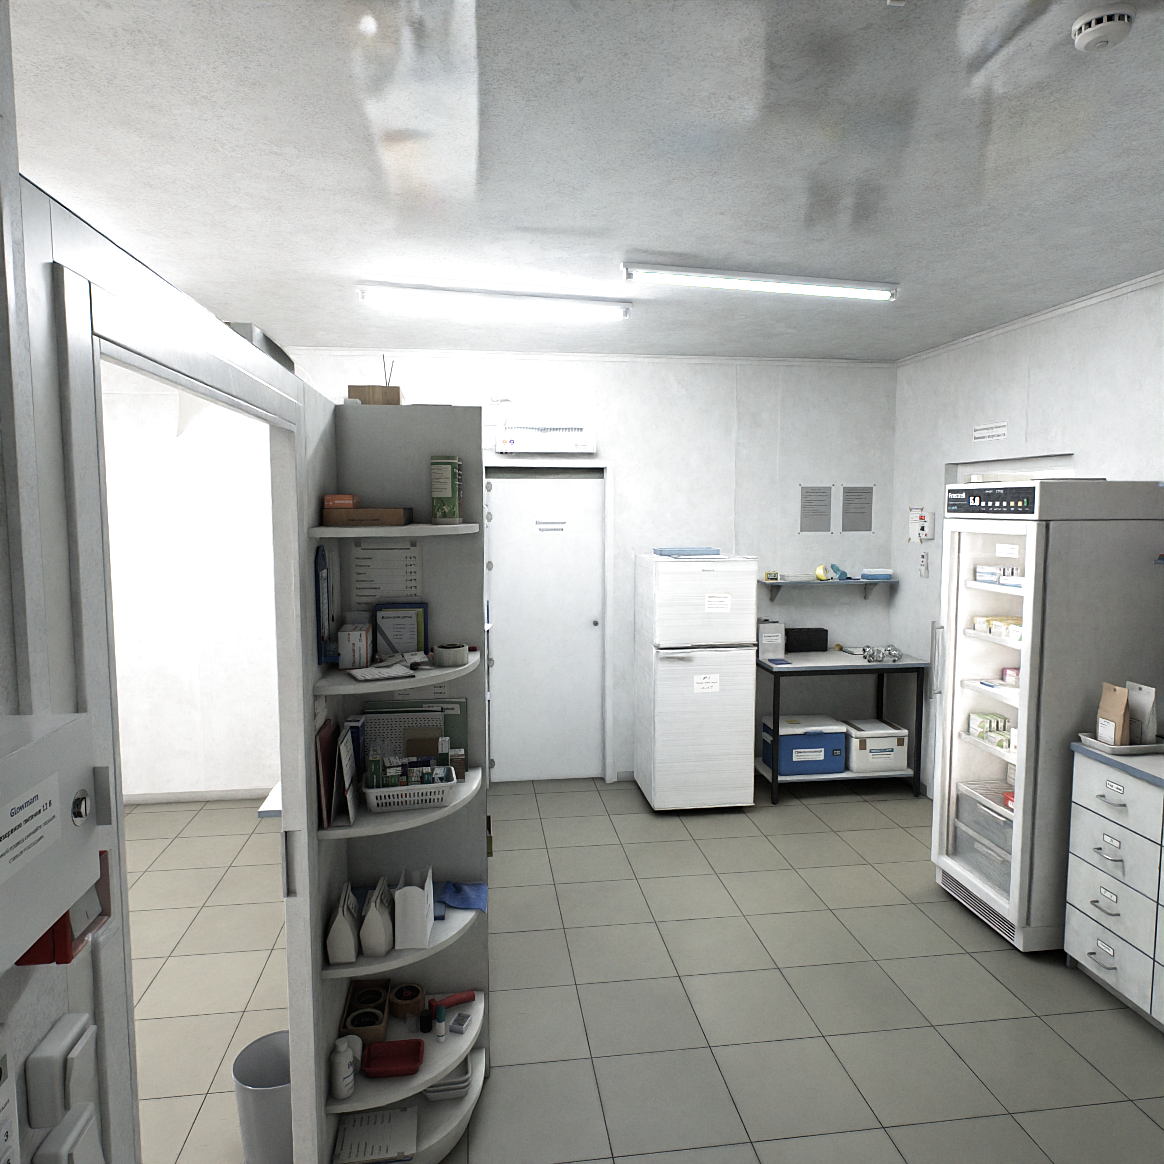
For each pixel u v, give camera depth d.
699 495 5.091
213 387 1.183
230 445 4.694
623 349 4.785
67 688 0.761
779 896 3.653
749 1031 2.717
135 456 4.630
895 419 5.221
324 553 2.033
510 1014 2.810
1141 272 3.211
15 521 0.667
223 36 1.587
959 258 3.025
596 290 3.469
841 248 2.905
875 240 2.818
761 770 4.970
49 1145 0.700
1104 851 2.884
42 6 1.491
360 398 2.475
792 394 5.115
